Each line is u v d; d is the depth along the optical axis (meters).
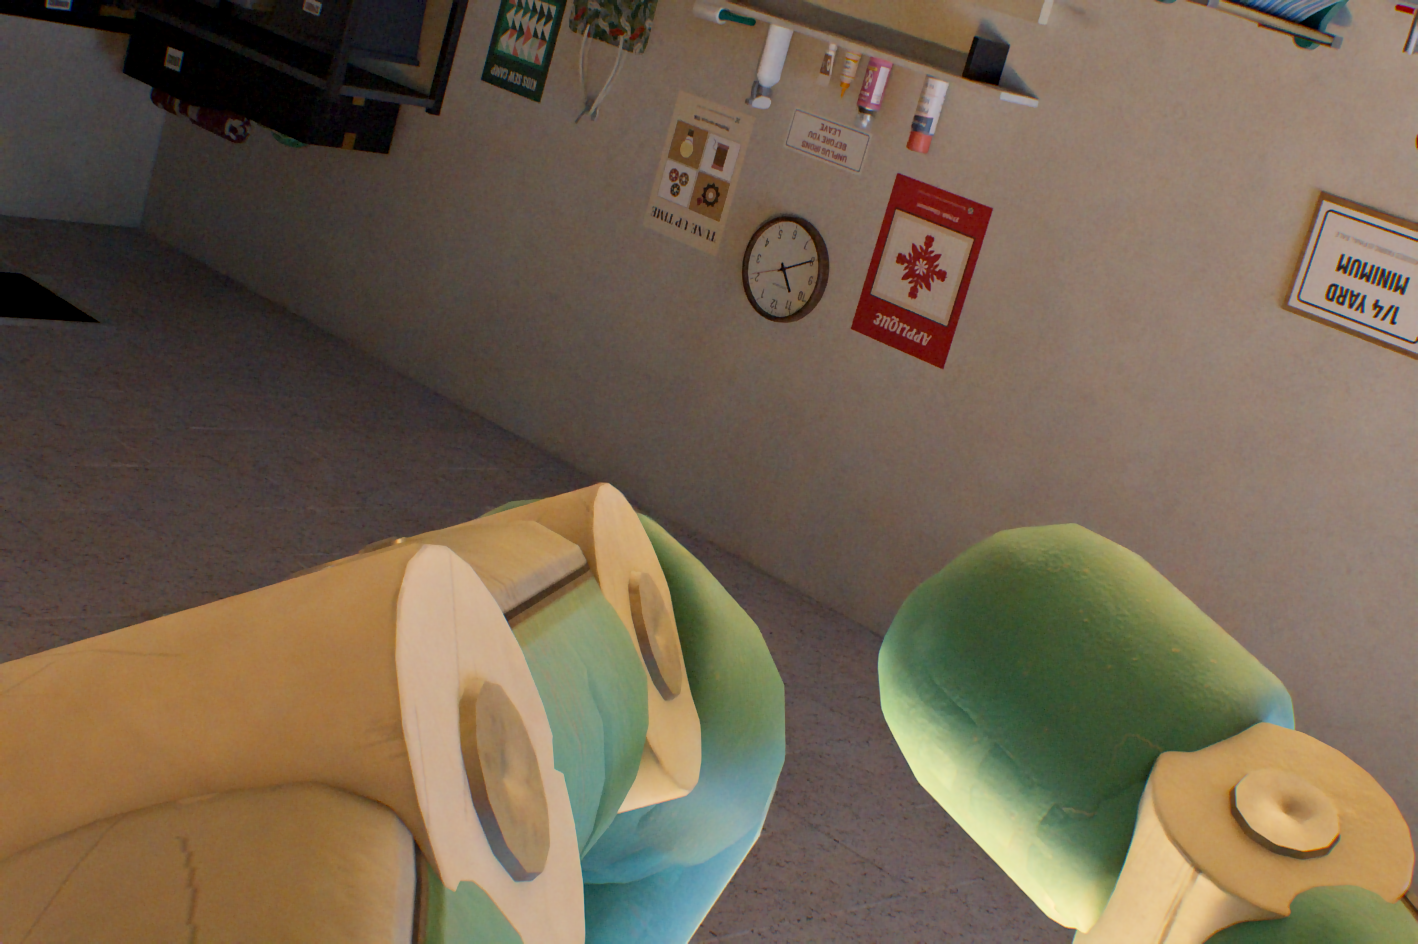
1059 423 5.718
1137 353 5.563
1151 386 5.536
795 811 4.712
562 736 0.088
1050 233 5.736
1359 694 5.157
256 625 0.075
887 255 6.090
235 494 5.712
